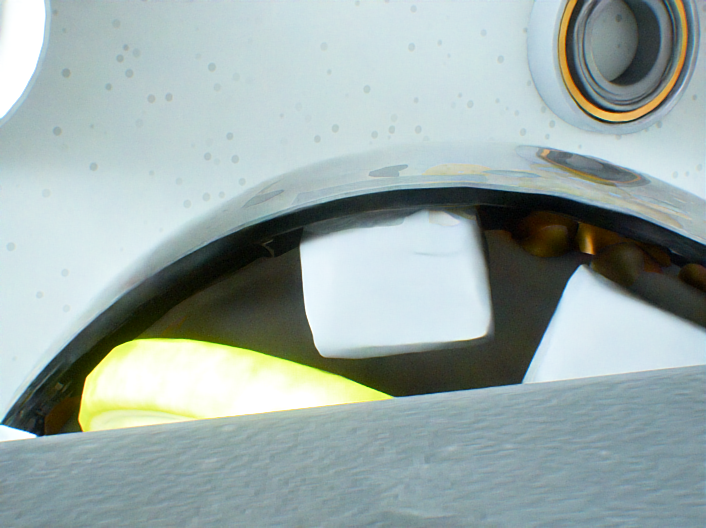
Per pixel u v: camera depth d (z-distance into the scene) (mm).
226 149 302
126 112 293
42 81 286
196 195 301
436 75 319
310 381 119
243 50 301
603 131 329
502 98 326
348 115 312
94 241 294
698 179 350
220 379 121
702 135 349
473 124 324
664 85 333
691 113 347
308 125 309
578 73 324
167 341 128
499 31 324
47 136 287
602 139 338
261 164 306
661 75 334
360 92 313
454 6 319
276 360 121
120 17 290
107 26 289
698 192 351
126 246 296
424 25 317
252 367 121
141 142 295
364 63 312
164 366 125
